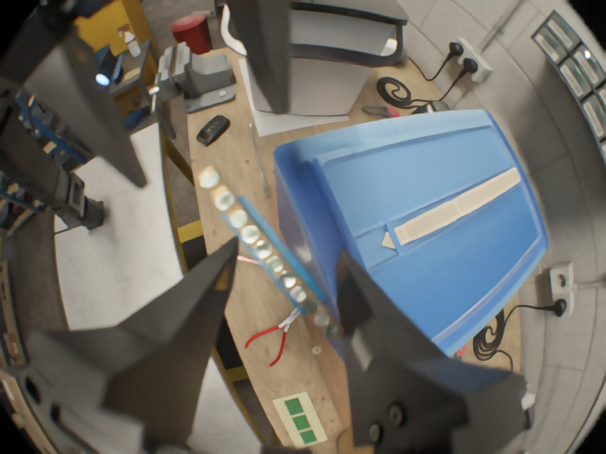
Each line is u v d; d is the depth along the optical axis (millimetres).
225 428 299
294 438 336
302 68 326
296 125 467
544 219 348
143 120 1159
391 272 171
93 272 325
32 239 1039
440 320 165
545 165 307
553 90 190
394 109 510
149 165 381
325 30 241
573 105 150
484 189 150
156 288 340
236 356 879
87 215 296
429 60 544
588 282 192
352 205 180
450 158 203
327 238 168
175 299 53
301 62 311
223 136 446
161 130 416
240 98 470
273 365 363
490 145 219
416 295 168
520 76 268
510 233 192
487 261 181
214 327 72
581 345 175
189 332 51
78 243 329
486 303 162
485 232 188
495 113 409
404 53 542
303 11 206
